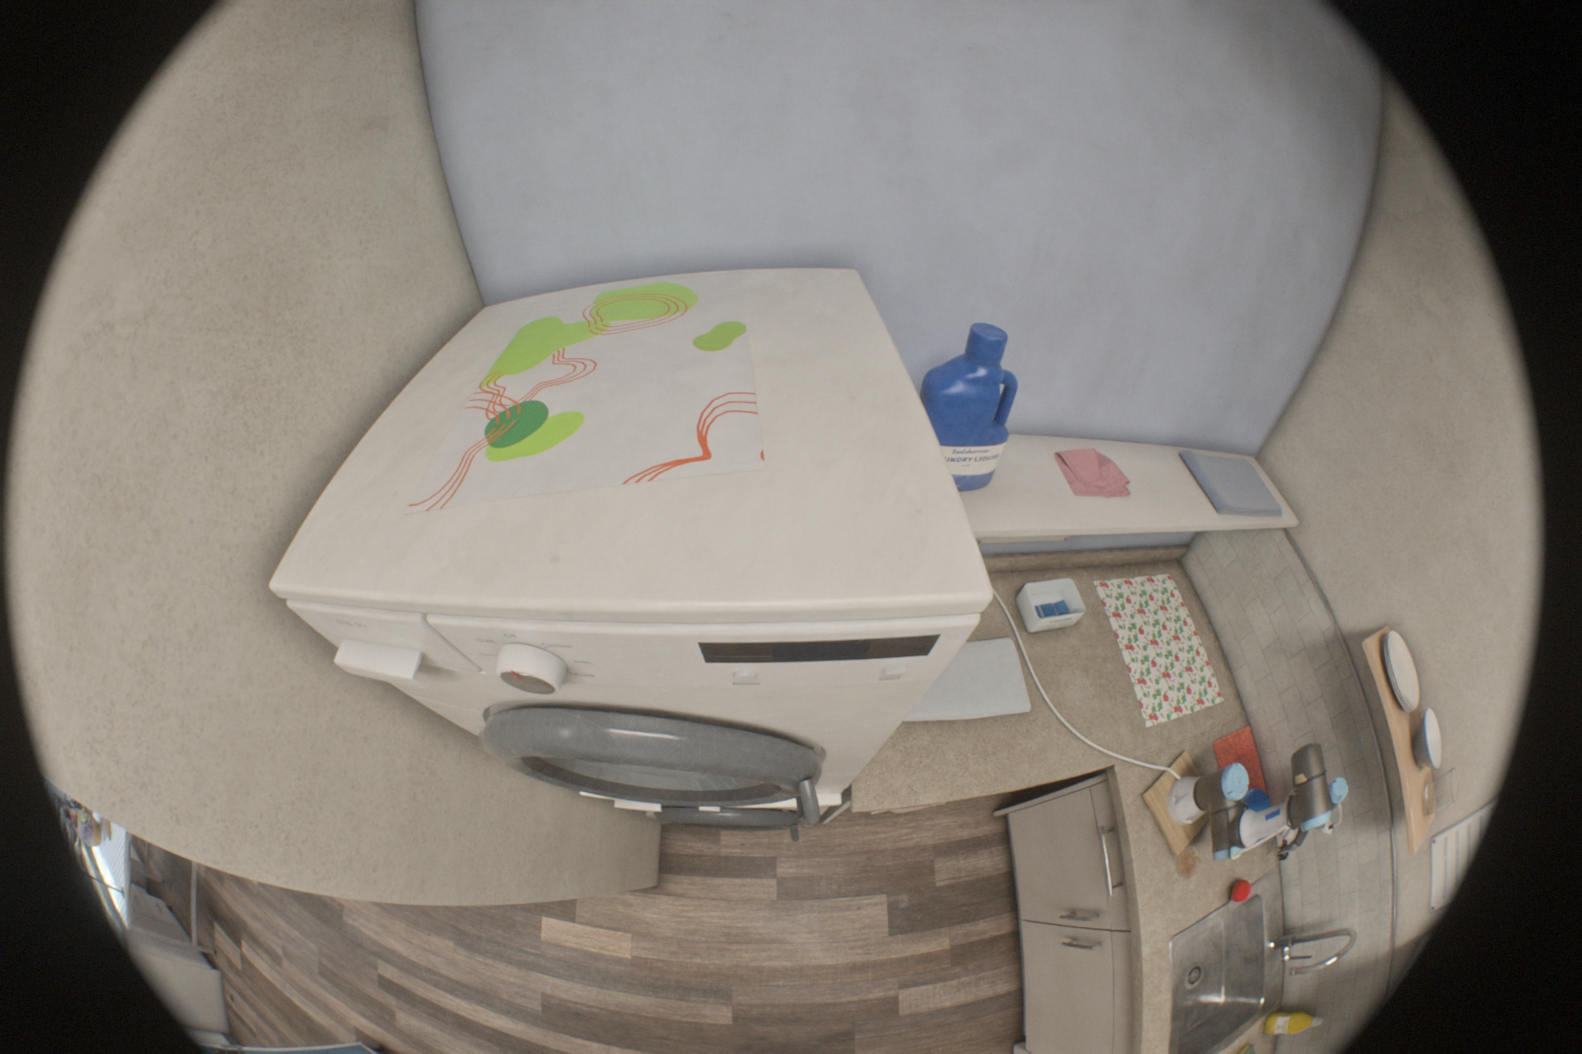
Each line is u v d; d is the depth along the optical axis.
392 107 0.275
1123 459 0.811
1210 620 1.045
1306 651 0.633
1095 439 0.854
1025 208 0.512
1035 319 0.659
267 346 0.234
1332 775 0.434
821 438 0.327
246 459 0.230
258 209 0.163
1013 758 0.885
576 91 0.383
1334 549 0.563
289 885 0.179
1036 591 1.142
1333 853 0.320
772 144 0.471
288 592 0.248
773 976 1.162
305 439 0.306
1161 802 0.732
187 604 0.157
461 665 0.321
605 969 1.146
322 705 0.309
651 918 1.306
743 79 0.396
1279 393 0.672
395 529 0.283
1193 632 1.031
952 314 0.668
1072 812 1.008
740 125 0.449
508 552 0.266
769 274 0.570
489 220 0.511
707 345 0.428
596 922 1.275
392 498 0.306
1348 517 0.513
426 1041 0.703
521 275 0.592
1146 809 0.742
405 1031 0.699
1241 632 0.901
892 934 1.249
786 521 0.277
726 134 0.458
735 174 0.504
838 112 0.433
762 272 0.577
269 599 0.259
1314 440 0.613
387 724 0.406
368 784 0.348
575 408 0.367
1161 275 0.546
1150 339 0.651
